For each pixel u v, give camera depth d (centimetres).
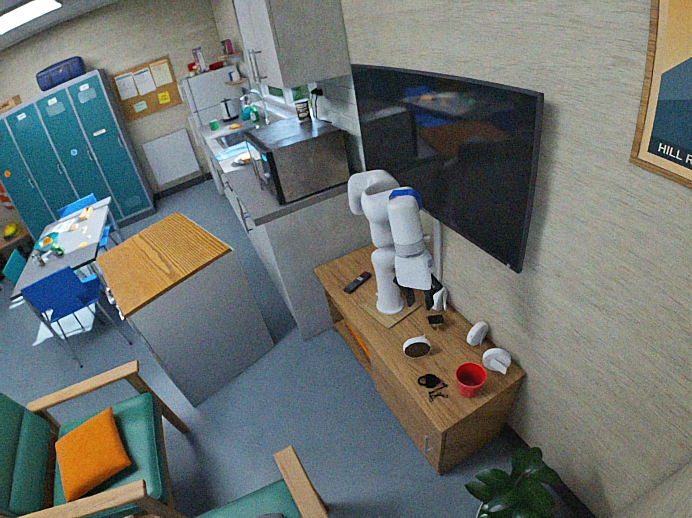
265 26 132.0
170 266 171.2
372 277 182.1
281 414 183.6
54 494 108.0
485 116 87.8
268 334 216.0
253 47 159.4
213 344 188.2
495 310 129.2
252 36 153.7
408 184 138.7
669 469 70.4
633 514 71.6
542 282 101.3
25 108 285.7
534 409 126.2
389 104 126.4
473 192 105.7
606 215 72.7
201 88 345.5
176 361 173.9
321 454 162.4
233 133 310.4
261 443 170.8
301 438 170.8
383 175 106.1
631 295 72.9
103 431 122.4
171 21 354.5
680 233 56.4
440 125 106.2
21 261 236.6
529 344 117.1
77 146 335.1
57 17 264.4
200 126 365.6
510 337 126.2
